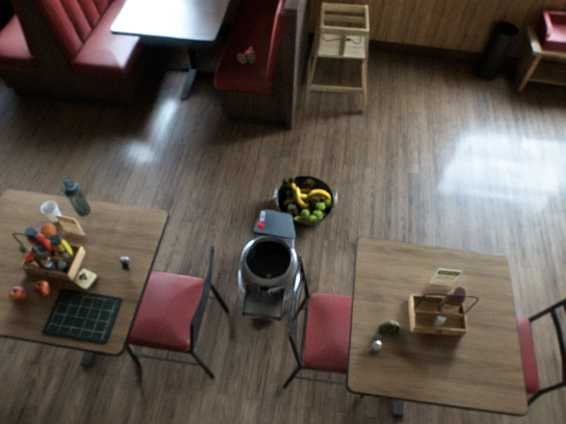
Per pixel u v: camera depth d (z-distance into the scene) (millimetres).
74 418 2489
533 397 2302
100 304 2074
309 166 3538
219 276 2998
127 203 3297
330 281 3001
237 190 3390
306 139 3693
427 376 1940
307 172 3504
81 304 2071
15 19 3761
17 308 2053
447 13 3943
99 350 1961
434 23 4038
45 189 3345
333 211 3310
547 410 2581
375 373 1942
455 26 4031
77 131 3674
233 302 2900
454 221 3292
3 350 2681
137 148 3590
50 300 2080
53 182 3383
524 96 4069
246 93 3495
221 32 4420
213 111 3840
